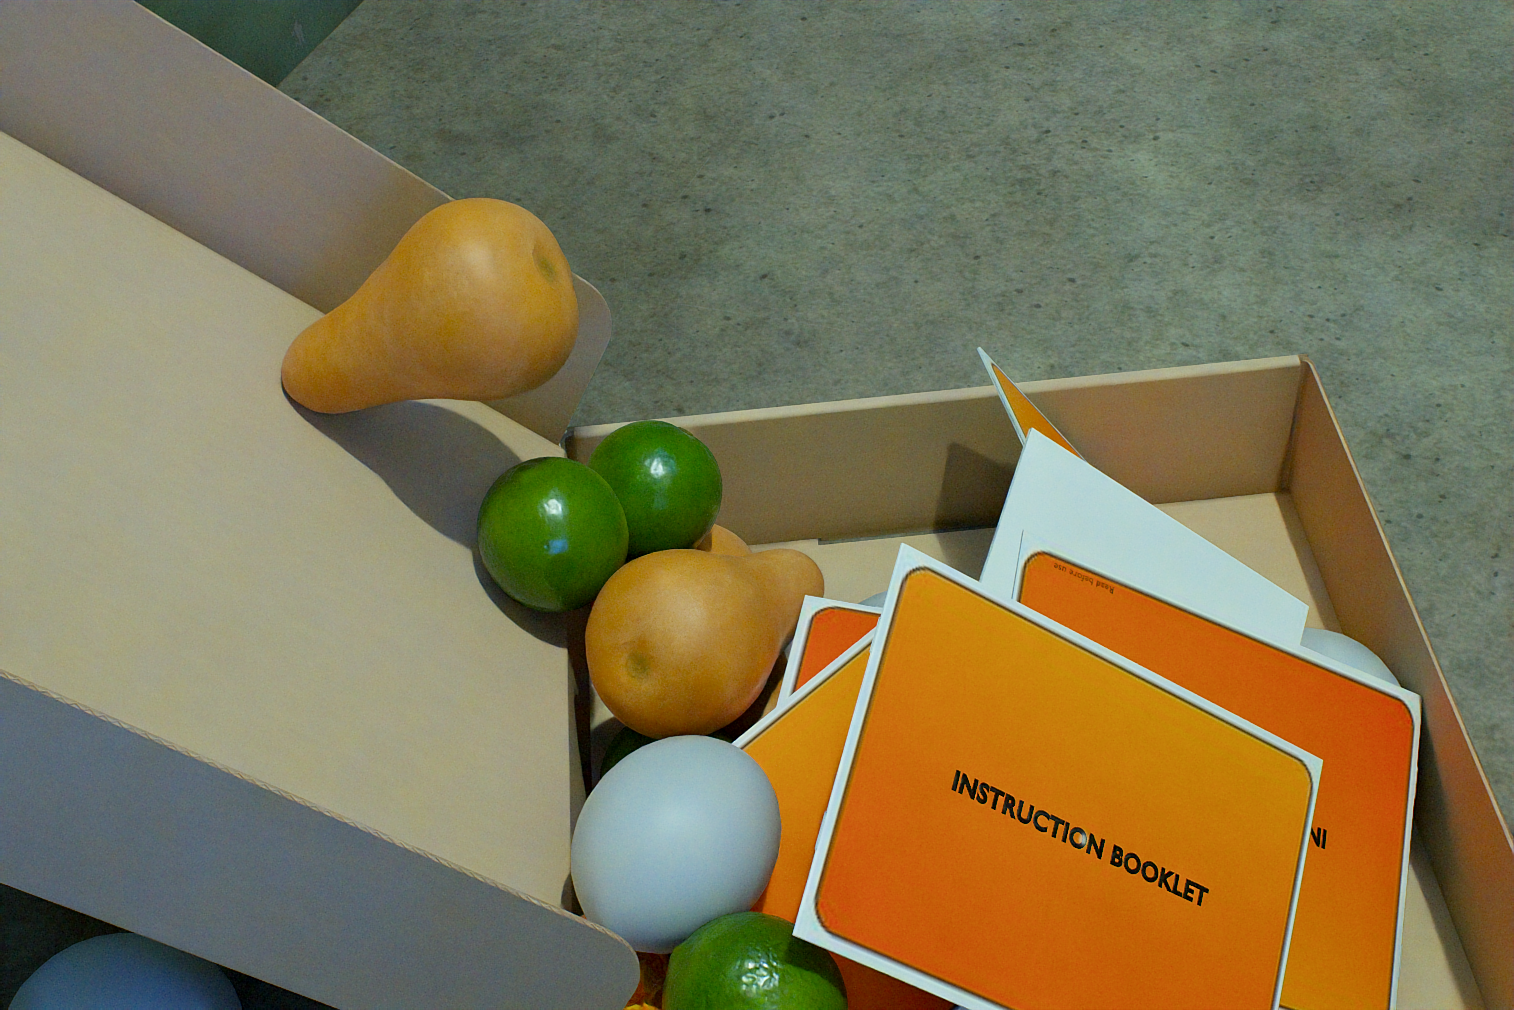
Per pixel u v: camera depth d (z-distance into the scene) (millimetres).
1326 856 716
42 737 507
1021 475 688
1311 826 714
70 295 700
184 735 617
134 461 673
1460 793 725
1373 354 972
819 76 1171
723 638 719
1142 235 1048
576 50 1208
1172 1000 668
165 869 546
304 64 1216
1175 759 691
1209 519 899
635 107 1161
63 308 694
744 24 1216
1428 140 1090
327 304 789
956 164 1102
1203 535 893
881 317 1015
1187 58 1160
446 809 675
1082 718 676
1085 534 696
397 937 574
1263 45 1164
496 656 739
